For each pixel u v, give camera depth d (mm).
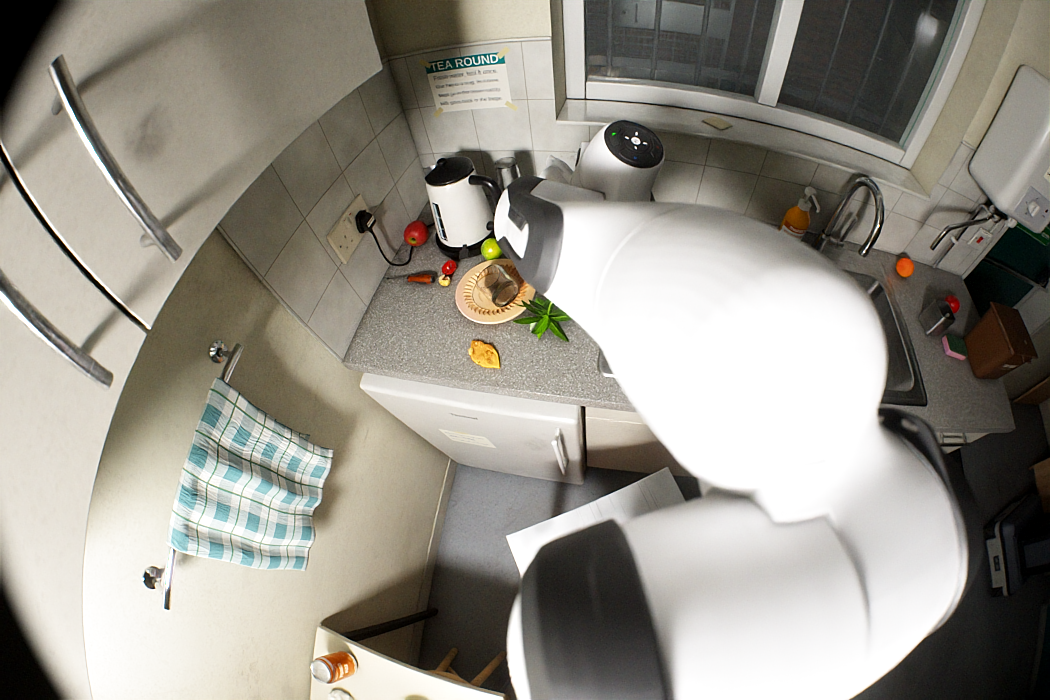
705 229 132
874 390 95
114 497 187
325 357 700
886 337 834
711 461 107
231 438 393
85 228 70
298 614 536
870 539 86
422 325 801
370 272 822
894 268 902
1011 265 945
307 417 648
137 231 115
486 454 1183
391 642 913
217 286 397
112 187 74
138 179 104
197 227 170
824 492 98
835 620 70
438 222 830
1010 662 606
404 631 1012
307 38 208
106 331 100
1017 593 858
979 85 412
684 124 797
